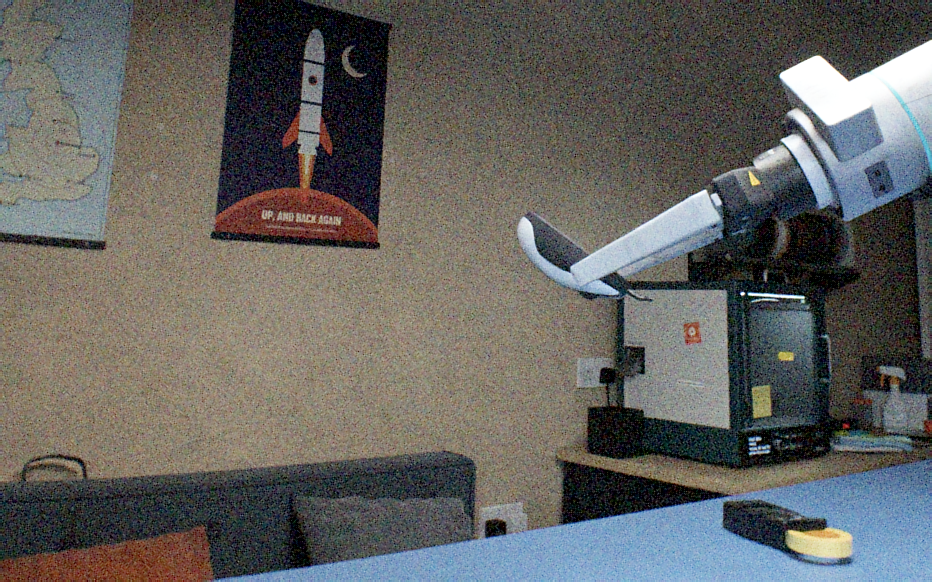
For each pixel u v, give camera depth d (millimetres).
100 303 1844
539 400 2556
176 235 1964
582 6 2902
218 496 1744
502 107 2620
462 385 2393
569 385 2637
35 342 1753
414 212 2369
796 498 1362
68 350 1791
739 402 2274
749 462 2275
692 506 1288
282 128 2155
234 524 1755
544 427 2554
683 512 1246
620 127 2939
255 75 2130
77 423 1781
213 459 1947
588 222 2782
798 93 699
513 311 2540
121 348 1858
